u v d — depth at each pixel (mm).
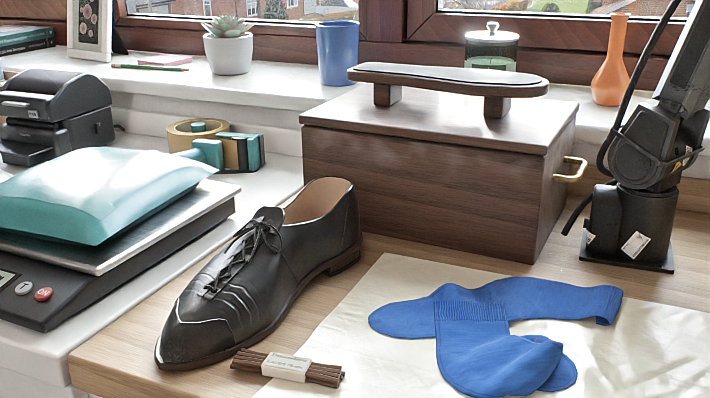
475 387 541
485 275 730
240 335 604
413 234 807
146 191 763
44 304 643
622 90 963
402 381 559
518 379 537
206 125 1147
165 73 1248
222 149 1047
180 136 1065
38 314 632
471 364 567
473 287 706
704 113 703
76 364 602
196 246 807
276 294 638
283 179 1018
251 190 977
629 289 699
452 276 728
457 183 756
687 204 881
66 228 693
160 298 695
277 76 1210
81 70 1285
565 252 780
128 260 712
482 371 558
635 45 1060
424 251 787
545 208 759
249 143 1031
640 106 682
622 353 594
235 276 626
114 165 801
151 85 1183
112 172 778
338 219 715
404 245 803
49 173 780
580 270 739
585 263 754
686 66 652
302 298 691
